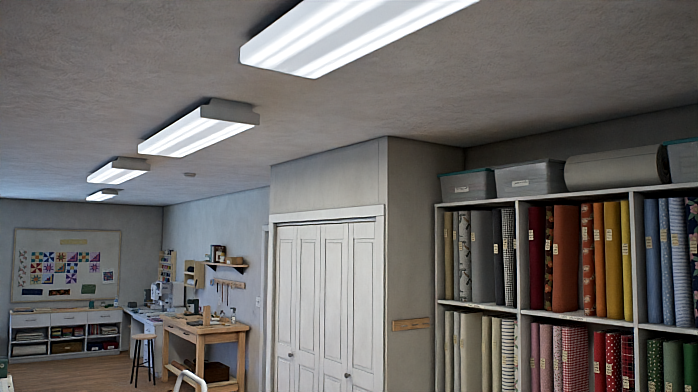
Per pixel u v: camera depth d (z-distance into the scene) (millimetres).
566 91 2305
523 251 2884
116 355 8651
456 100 2476
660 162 2371
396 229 3266
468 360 3215
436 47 1815
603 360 2502
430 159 3477
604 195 2573
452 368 3314
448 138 3354
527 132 3149
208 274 7594
